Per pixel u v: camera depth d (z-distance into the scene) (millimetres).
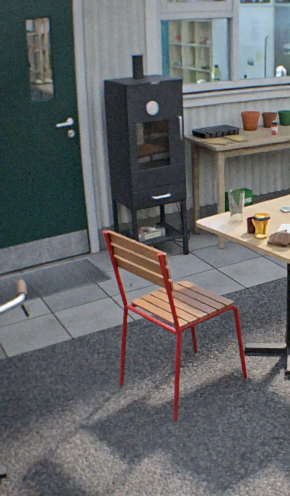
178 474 2597
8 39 3831
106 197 4702
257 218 2941
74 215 4594
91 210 4651
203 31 8822
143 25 4373
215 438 2825
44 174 4340
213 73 5061
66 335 3640
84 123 4373
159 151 4738
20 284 1858
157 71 4553
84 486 2499
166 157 4632
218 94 4902
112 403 3043
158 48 4522
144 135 4411
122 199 4482
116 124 4263
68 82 4200
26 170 4248
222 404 3064
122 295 2998
